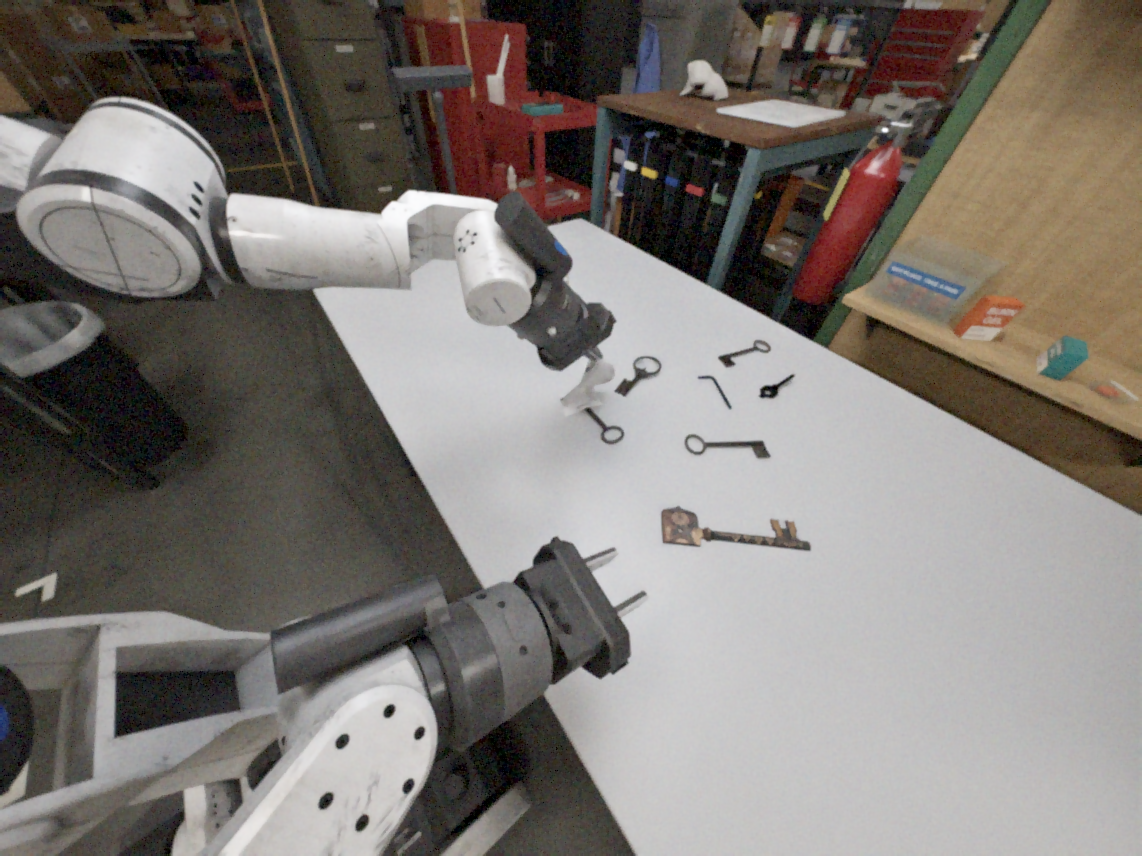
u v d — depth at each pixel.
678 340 0.835
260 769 0.452
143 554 1.268
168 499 1.406
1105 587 0.496
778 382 0.751
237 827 0.159
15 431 1.595
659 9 2.364
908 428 0.678
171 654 0.403
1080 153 0.637
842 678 0.419
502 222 0.355
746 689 0.410
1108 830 0.346
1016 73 0.654
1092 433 0.755
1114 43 0.575
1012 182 0.706
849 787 0.360
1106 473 0.763
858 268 0.944
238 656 0.467
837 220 0.910
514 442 0.629
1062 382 0.653
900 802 0.354
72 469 1.480
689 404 0.702
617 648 0.314
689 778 0.361
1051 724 0.397
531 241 0.374
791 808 0.350
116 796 0.305
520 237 0.368
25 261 0.242
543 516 0.540
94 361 1.255
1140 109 0.580
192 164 0.285
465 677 0.237
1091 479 0.783
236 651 0.460
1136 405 0.619
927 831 0.342
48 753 0.935
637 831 0.337
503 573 0.485
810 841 0.336
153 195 0.246
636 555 0.506
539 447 0.623
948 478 0.606
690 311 0.917
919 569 0.505
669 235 1.290
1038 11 0.608
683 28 2.340
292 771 0.171
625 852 0.855
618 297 0.950
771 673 0.420
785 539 0.520
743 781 0.361
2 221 0.224
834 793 0.357
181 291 0.280
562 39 3.139
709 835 0.337
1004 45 0.646
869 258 0.918
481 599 0.285
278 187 3.655
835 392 0.736
